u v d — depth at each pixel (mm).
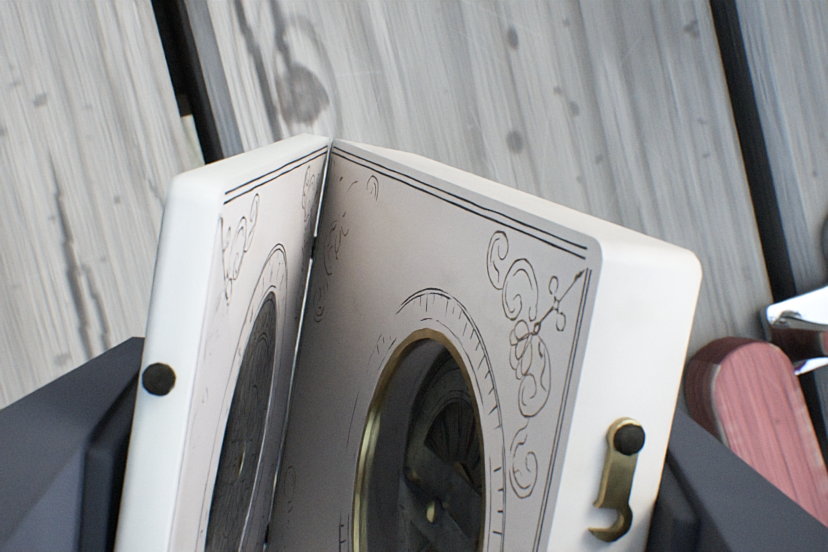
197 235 98
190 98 247
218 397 115
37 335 220
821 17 262
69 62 221
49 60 220
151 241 226
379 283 148
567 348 106
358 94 235
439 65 240
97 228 223
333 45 234
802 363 257
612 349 104
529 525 109
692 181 255
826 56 263
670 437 119
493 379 118
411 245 140
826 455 271
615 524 107
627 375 105
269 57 231
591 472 105
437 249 134
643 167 252
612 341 104
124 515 101
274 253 136
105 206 223
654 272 104
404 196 144
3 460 95
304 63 232
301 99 232
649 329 105
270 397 155
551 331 109
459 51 241
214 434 116
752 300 259
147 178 225
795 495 249
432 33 239
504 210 120
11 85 218
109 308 224
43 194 220
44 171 220
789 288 268
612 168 250
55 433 101
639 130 251
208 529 124
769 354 247
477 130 242
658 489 109
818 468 251
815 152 263
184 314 99
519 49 244
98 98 222
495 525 114
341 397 156
